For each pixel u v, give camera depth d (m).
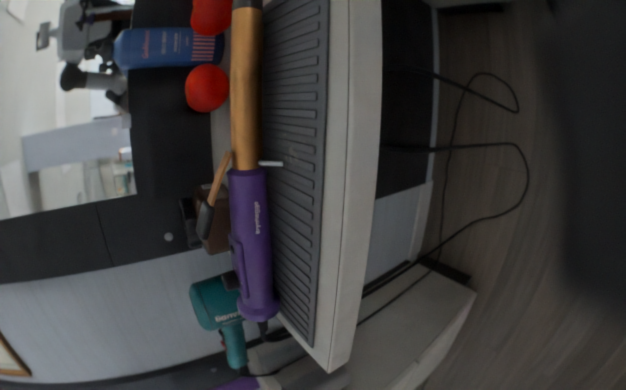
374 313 0.704
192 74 0.255
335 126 0.151
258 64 0.180
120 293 0.379
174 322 0.463
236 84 0.176
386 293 0.805
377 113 0.153
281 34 0.179
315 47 0.149
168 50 0.260
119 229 0.343
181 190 0.400
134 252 0.366
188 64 0.298
